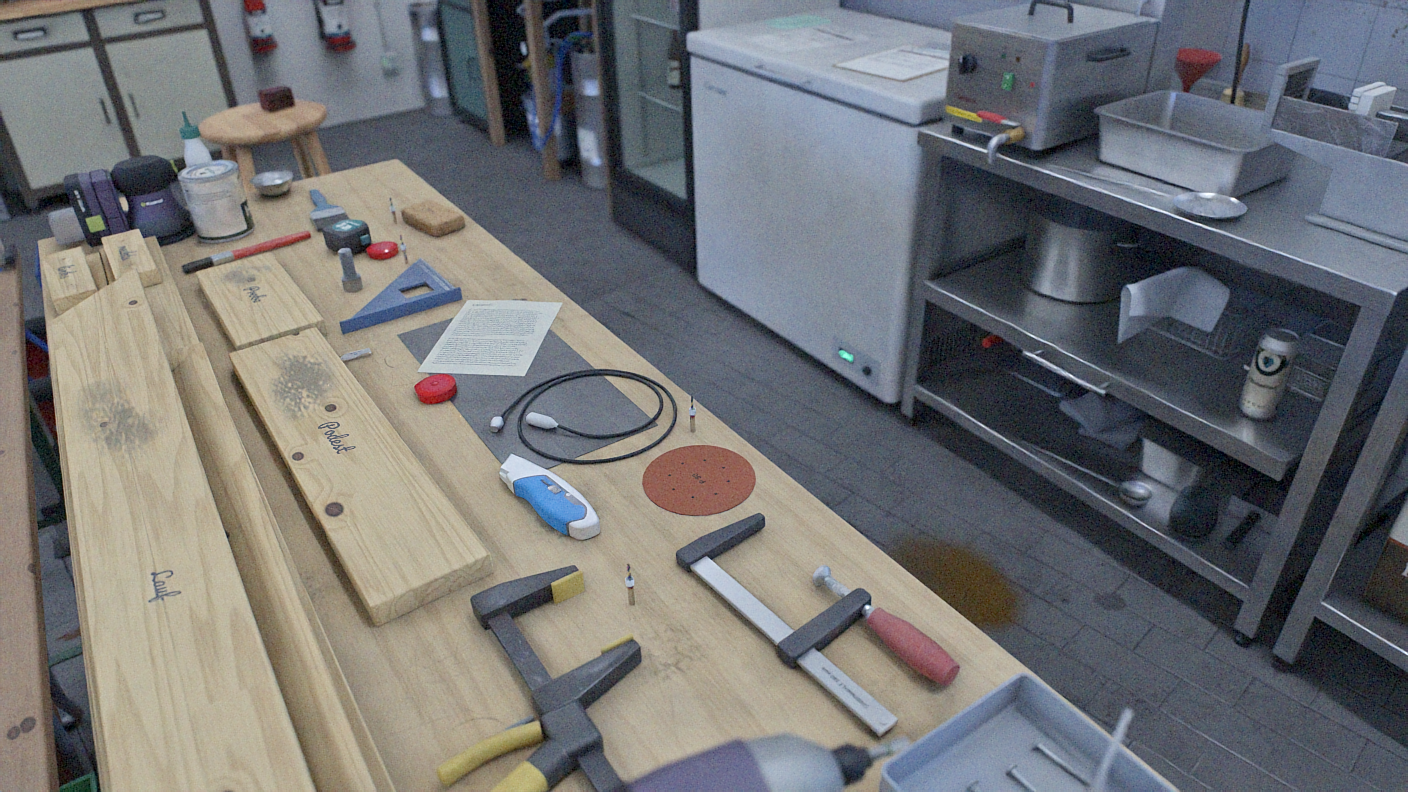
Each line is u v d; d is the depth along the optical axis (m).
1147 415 2.208
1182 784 1.561
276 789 0.622
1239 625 1.792
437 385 1.175
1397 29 1.814
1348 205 1.525
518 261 1.522
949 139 1.985
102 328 1.198
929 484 2.268
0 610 0.923
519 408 1.153
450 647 0.831
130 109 4.064
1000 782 0.696
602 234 3.619
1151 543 2.065
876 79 2.215
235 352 1.242
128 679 0.705
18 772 0.762
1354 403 1.486
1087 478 2.046
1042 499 2.207
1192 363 1.870
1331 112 1.504
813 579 0.871
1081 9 1.942
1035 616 1.897
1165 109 1.915
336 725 0.698
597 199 3.935
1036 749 0.719
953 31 1.899
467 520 0.978
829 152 2.359
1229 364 1.863
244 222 1.644
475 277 1.476
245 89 4.694
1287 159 1.701
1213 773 1.576
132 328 1.195
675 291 3.186
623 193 3.497
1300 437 1.648
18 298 1.547
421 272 1.482
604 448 1.079
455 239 1.607
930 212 2.144
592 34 3.713
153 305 1.371
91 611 0.767
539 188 4.069
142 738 0.659
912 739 0.736
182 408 1.032
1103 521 2.133
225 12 4.491
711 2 2.799
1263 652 1.793
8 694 0.832
